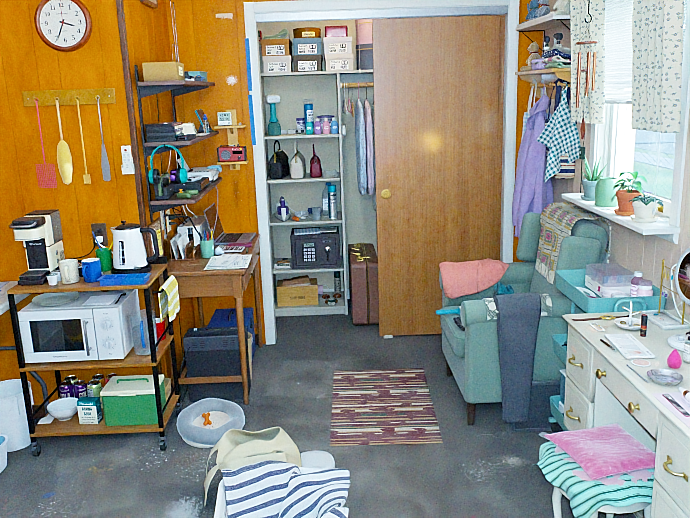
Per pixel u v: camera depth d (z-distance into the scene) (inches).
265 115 195.04
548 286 134.98
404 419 132.02
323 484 92.69
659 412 72.43
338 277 204.61
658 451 72.90
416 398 140.76
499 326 121.56
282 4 154.84
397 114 162.51
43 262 121.27
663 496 72.17
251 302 172.00
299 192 202.01
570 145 139.65
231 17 155.61
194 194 135.36
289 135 184.27
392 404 138.46
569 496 80.55
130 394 121.74
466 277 144.07
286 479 95.80
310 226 204.55
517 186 157.88
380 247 170.18
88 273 117.95
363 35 181.45
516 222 158.52
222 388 142.43
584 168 136.19
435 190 167.13
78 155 126.12
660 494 72.83
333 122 185.01
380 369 155.95
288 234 204.95
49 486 113.64
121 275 119.23
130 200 128.38
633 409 76.68
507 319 121.11
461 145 164.69
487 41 159.10
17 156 125.94
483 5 156.57
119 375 136.70
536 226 143.49
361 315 183.04
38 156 125.97
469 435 125.44
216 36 156.56
